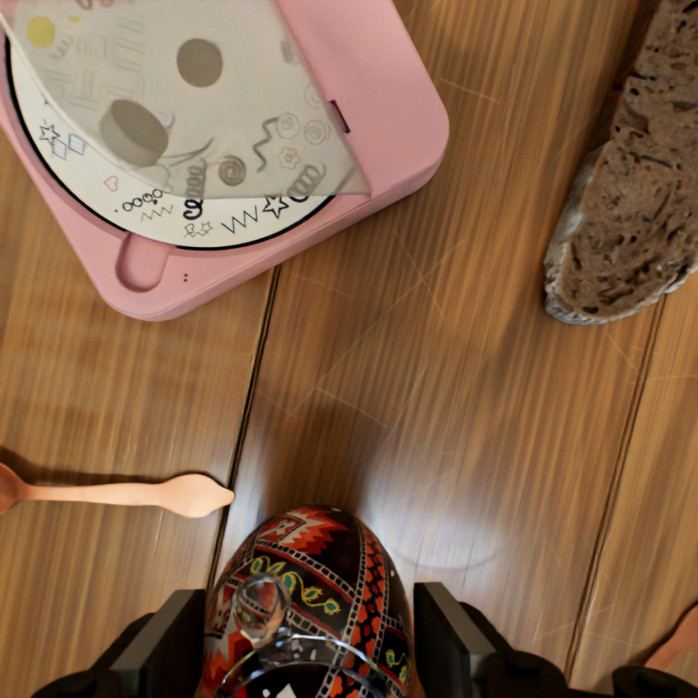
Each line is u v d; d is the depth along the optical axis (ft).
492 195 0.554
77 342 0.531
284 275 0.543
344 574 0.347
